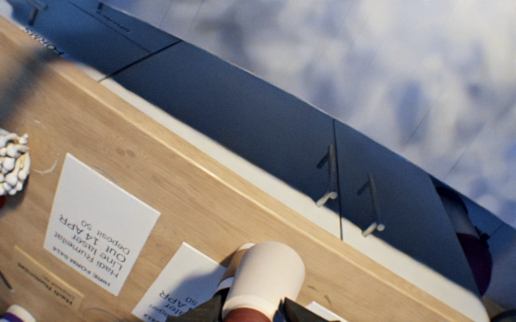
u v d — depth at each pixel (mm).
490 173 387
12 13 480
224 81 750
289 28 357
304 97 386
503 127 361
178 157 439
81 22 593
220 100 668
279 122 748
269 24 358
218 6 357
